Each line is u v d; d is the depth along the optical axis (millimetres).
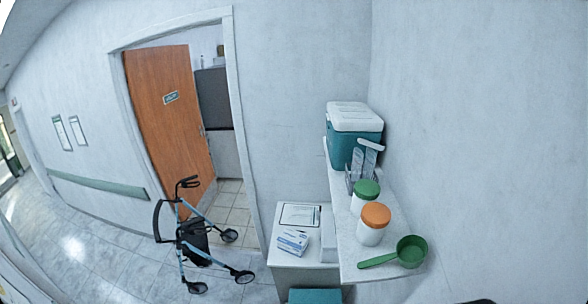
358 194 550
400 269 407
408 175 571
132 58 1105
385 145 778
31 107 1112
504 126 207
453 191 345
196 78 2322
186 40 2005
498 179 219
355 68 939
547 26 84
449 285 289
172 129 1729
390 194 671
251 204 1421
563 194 88
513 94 180
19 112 1299
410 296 435
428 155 459
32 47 736
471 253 253
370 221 444
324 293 1009
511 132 192
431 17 368
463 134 319
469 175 297
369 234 462
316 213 1268
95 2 700
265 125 1123
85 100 1075
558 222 88
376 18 752
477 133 276
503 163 210
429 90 440
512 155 190
